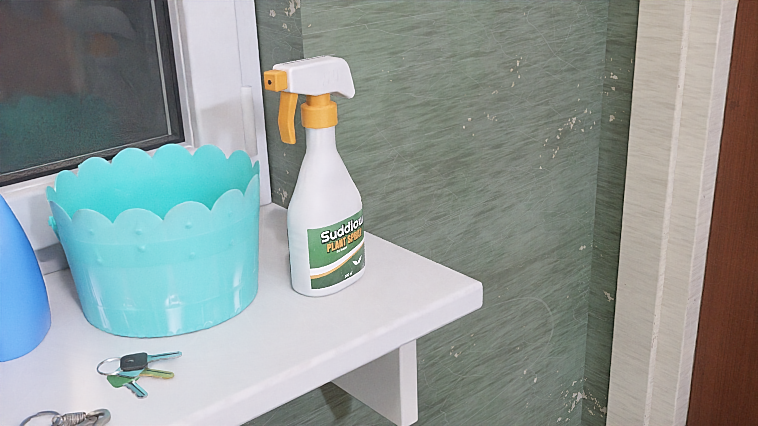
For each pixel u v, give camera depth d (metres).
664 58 1.197
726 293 1.282
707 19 1.148
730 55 1.177
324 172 0.793
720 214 1.254
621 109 1.293
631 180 1.295
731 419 1.336
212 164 0.876
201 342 0.756
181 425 0.649
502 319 1.297
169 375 0.700
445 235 1.159
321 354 0.731
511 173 1.217
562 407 1.483
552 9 1.179
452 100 1.098
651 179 1.267
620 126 1.302
